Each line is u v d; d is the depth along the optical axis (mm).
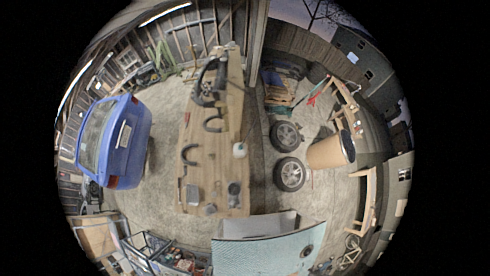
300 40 2167
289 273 467
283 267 518
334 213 1358
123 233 1045
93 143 912
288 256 566
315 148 1468
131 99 904
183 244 1295
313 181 1611
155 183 1617
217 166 921
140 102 1120
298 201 1525
